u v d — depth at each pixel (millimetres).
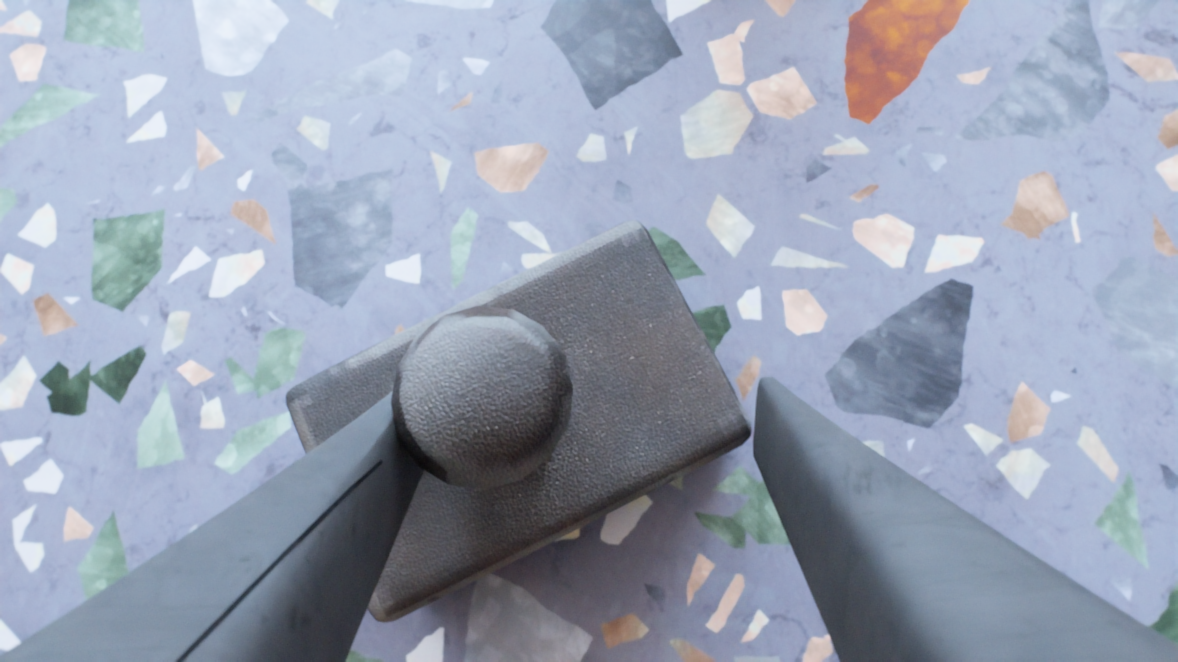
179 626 75
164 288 204
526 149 206
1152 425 181
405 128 209
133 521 191
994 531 94
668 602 180
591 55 211
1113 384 184
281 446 193
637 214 200
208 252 205
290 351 198
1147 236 191
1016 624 75
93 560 190
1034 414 183
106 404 198
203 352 199
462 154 207
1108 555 176
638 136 205
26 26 224
